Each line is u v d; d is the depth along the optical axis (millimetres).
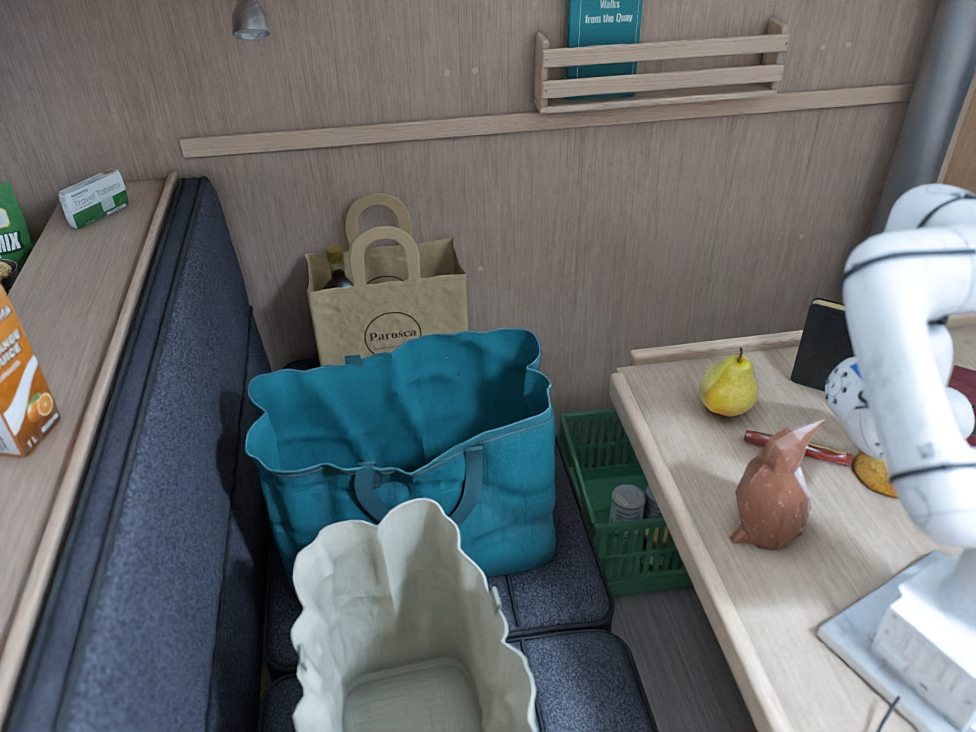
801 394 1181
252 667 1148
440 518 937
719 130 1567
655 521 1628
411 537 978
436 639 1108
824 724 790
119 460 864
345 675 1089
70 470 847
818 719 794
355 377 1203
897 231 721
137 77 1335
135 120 1375
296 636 847
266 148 1433
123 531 797
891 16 1487
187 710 864
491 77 1432
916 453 655
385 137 1456
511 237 1634
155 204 1360
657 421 1141
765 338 1261
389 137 1458
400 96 1426
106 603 732
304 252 1577
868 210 1739
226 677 1018
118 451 874
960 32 1414
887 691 801
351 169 1491
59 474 862
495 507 1164
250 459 1350
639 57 1386
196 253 1240
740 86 1491
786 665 841
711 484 1044
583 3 1352
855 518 995
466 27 1374
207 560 1018
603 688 1104
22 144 1368
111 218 1323
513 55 1415
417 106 1441
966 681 736
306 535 1126
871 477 1031
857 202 1722
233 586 1121
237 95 1379
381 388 1225
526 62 1426
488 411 1280
